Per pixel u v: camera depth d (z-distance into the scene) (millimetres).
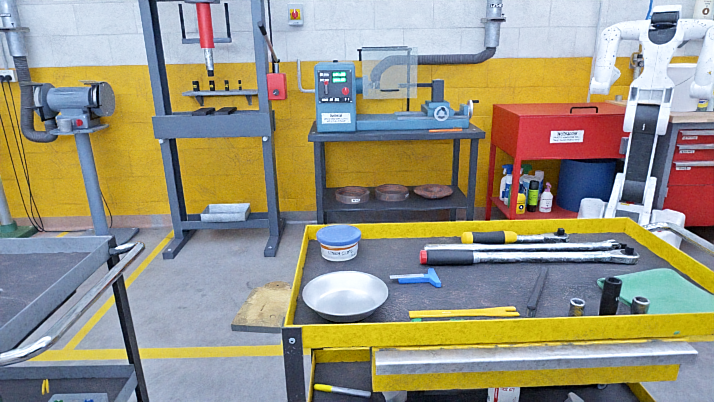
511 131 2890
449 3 3084
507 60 3213
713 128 2674
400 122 2835
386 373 713
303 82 3228
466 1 3083
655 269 914
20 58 2997
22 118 3047
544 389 1130
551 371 757
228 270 2840
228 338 2181
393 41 3154
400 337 730
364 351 1236
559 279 920
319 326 720
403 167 3445
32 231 3404
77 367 1184
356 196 3010
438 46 3172
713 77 2182
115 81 3193
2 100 3214
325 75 2660
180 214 3265
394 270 969
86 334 2223
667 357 717
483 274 946
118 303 1130
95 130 2975
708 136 2684
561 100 3312
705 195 2804
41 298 817
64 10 3037
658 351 720
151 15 2838
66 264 1017
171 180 3057
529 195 3083
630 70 3254
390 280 929
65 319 743
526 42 3177
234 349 2101
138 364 1175
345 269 977
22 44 2985
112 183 3429
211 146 3358
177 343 2149
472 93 3281
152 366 1995
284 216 3548
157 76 2840
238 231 3431
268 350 2091
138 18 3066
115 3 3032
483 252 984
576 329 734
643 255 1015
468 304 839
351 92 2696
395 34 3140
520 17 3123
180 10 2772
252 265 2900
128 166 3390
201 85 3217
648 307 765
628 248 976
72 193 3447
